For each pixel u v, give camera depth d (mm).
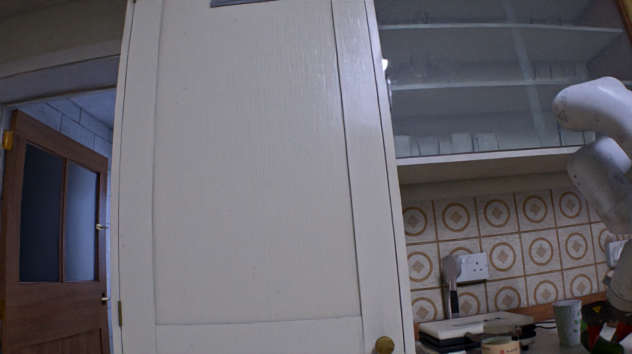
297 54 853
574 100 581
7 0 1444
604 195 603
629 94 526
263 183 792
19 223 1742
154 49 855
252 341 719
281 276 752
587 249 1278
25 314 1688
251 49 858
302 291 746
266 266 757
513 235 1296
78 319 2165
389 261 748
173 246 767
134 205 778
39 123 1963
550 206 1315
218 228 774
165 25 878
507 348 688
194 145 812
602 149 629
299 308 739
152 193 788
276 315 736
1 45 1516
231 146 810
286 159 802
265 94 834
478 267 1247
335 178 792
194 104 832
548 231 1296
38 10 1549
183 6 889
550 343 926
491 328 714
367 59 840
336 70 844
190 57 857
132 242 762
